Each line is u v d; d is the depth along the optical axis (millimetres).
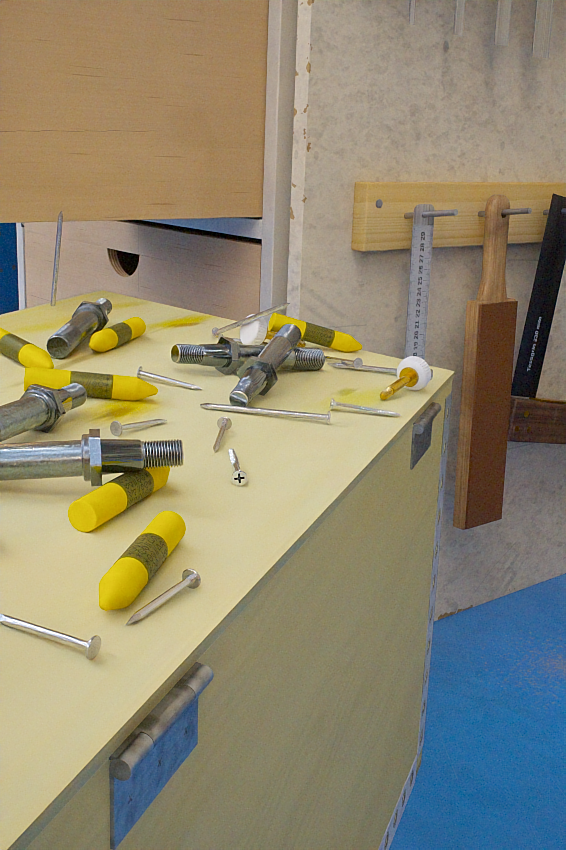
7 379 597
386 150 936
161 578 393
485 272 994
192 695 336
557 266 1063
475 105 993
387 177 944
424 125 958
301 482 512
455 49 960
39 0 785
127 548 388
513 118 1031
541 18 976
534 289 1048
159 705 325
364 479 556
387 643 672
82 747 289
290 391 664
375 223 924
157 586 386
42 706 304
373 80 908
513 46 1007
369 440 592
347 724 589
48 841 270
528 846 779
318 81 871
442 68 956
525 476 1182
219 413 597
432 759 885
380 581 628
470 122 995
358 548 562
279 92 916
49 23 794
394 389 682
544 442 1103
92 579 383
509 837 789
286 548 436
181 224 1063
